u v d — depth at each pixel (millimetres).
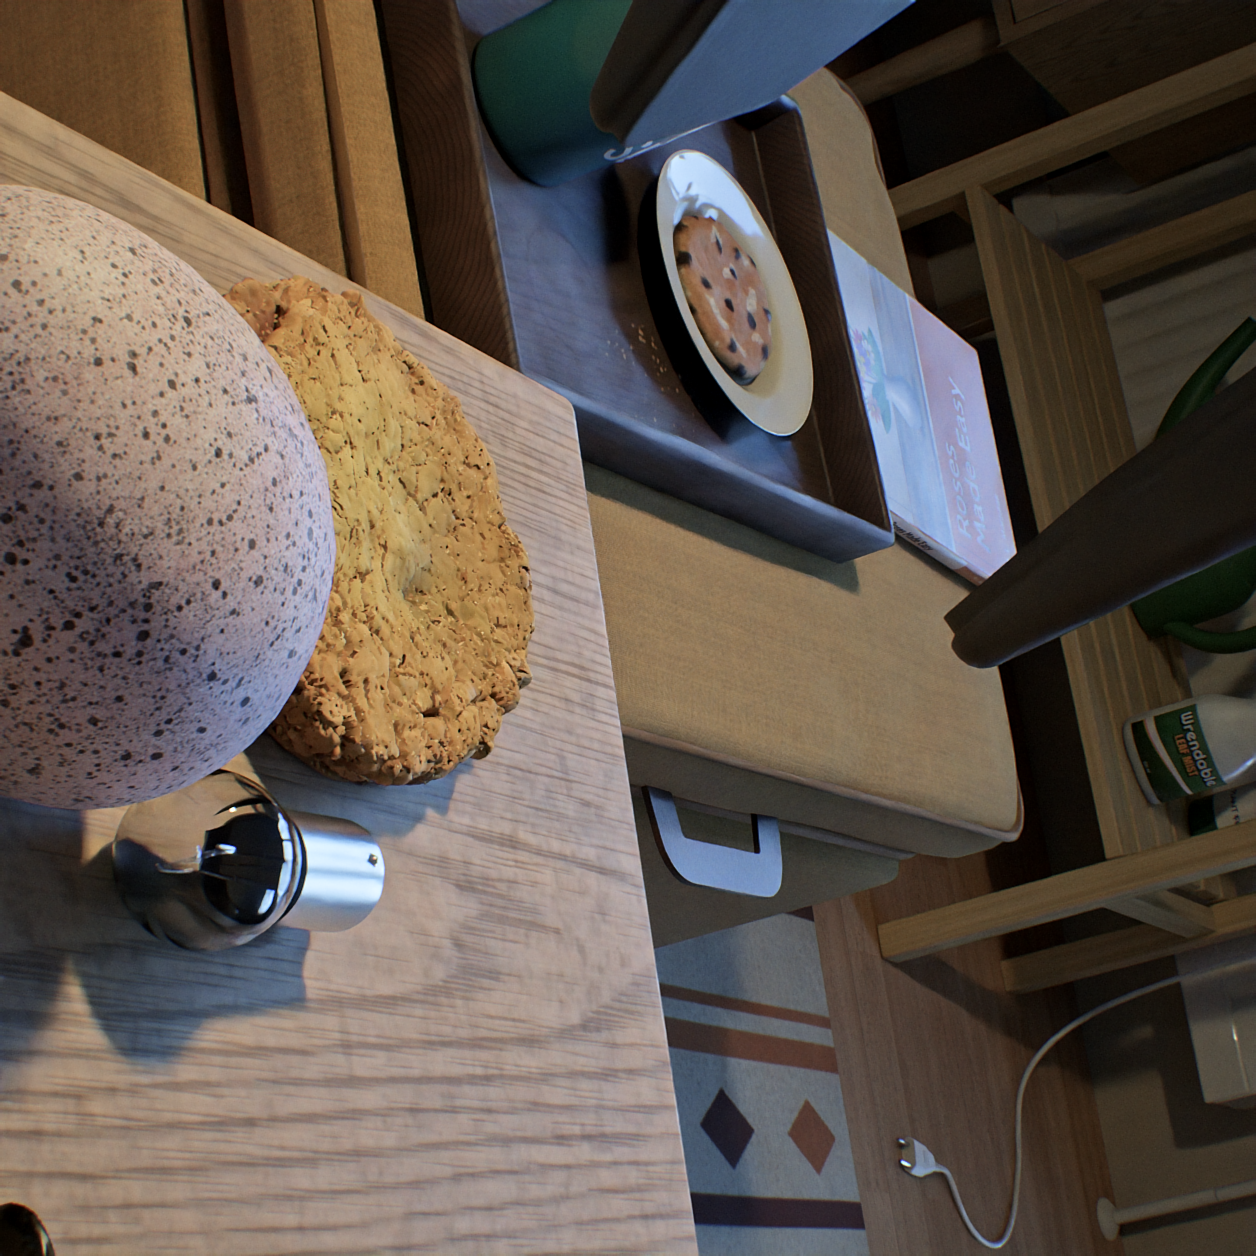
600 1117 412
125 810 335
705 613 1225
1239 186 2719
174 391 269
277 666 289
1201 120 2645
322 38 1102
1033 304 2499
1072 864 2765
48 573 265
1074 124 2428
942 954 2458
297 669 296
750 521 1274
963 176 2478
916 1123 2296
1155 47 2499
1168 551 112
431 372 437
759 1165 2016
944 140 3054
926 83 3085
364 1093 360
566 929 420
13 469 261
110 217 277
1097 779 2266
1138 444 2713
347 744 365
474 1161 378
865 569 1405
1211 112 2632
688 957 2019
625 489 1188
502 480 447
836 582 1365
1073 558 116
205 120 1143
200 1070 332
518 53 1145
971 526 1526
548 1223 390
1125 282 2768
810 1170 2086
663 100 127
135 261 272
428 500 405
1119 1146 2665
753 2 122
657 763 1198
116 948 325
